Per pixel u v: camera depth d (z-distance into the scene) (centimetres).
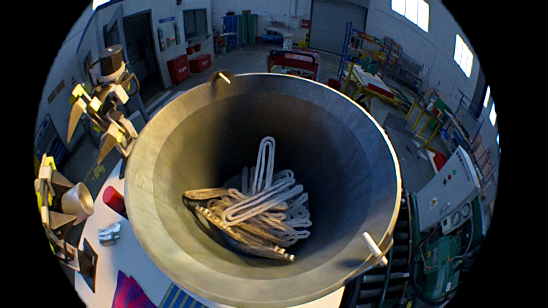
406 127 179.0
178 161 22.6
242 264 16.2
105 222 25.0
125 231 25.6
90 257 13.7
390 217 9.4
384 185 13.3
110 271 15.5
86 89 16.3
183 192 22.6
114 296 9.6
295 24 551.5
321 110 26.0
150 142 16.7
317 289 6.7
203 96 24.4
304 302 6.0
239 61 396.9
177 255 9.2
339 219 19.3
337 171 25.5
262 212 25.7
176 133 21.8
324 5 431.4
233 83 26.3
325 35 556.6
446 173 43.1
